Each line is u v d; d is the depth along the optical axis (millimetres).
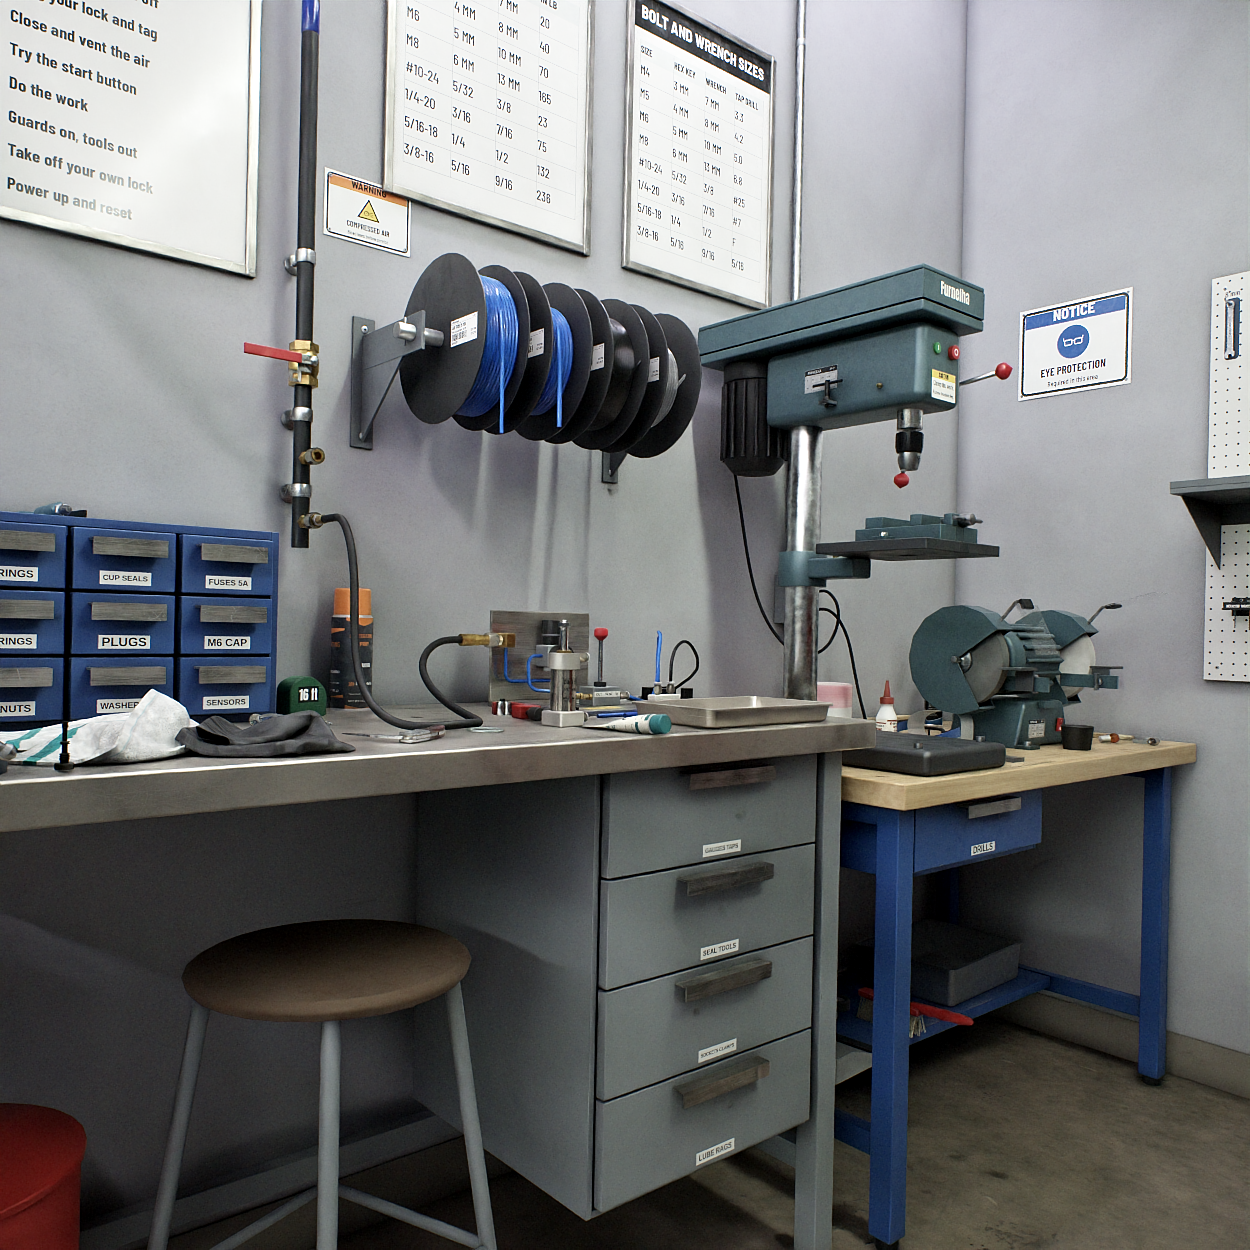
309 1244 1739
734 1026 1577
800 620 2117
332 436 1749
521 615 1880
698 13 2286
